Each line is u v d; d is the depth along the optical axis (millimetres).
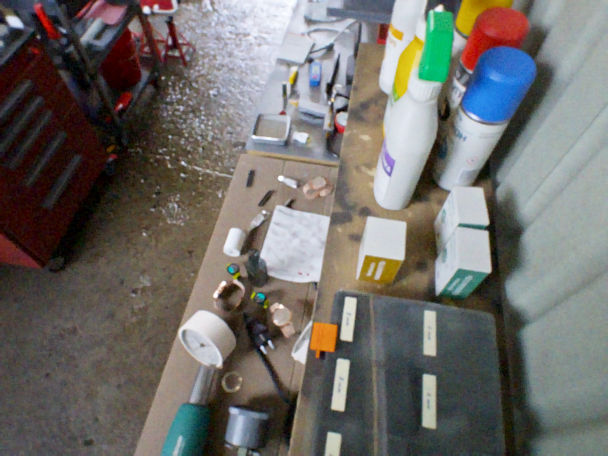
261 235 1040
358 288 512
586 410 352
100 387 1658
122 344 1753
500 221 571
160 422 802
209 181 2246
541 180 471
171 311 1837
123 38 2405
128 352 1735
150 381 1674
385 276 494
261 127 1272
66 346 1744
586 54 439
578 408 363
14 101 1446
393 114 485
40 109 1619
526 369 440
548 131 474
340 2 833
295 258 1000
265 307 923
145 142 2395
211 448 779
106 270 1941
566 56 460
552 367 392
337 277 519
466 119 493
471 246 450
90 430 1573
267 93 1365
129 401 1631
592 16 420
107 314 1824
